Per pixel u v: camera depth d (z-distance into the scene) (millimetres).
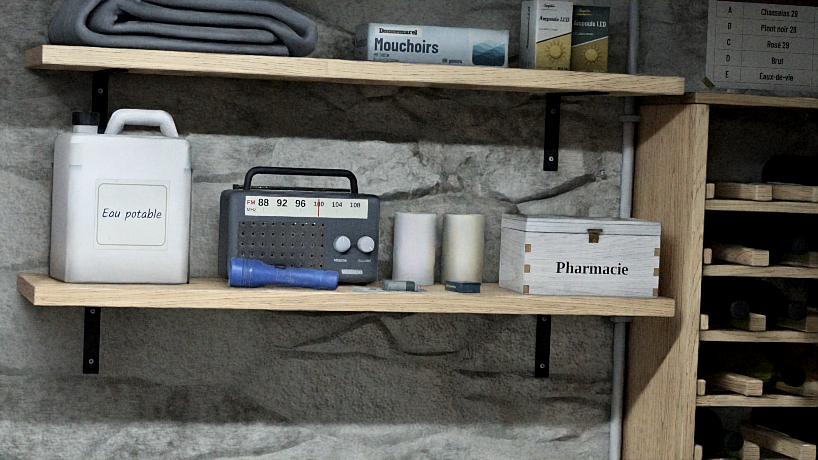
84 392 3335
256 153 3390
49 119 3299
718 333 3352
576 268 3282
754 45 3611
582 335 3557
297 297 3131
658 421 3425
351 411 3454
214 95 3367
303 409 3432
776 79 3626
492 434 3522
